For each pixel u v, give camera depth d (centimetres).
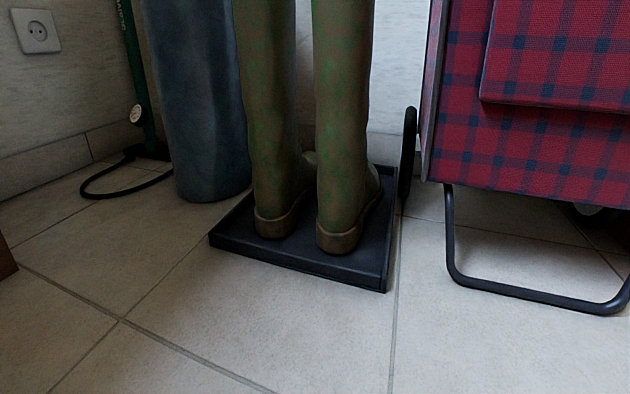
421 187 58.1
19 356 26.2
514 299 32.0
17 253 40.5
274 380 25.0
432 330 29.1
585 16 21.0
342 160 34.1
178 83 44.9
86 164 71.9
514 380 24.1
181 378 25.0
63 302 32.4
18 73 56.0
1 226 47.1
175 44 42.6
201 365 26.2
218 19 44.1
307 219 47.6
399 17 53.4
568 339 27.1
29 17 55.9
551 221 46.0
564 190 27.1
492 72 24.8
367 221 46.8
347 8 27.5
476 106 27.5
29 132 59.2
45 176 62.6
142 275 36.7
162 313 31.4
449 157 30.3
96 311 31.4
